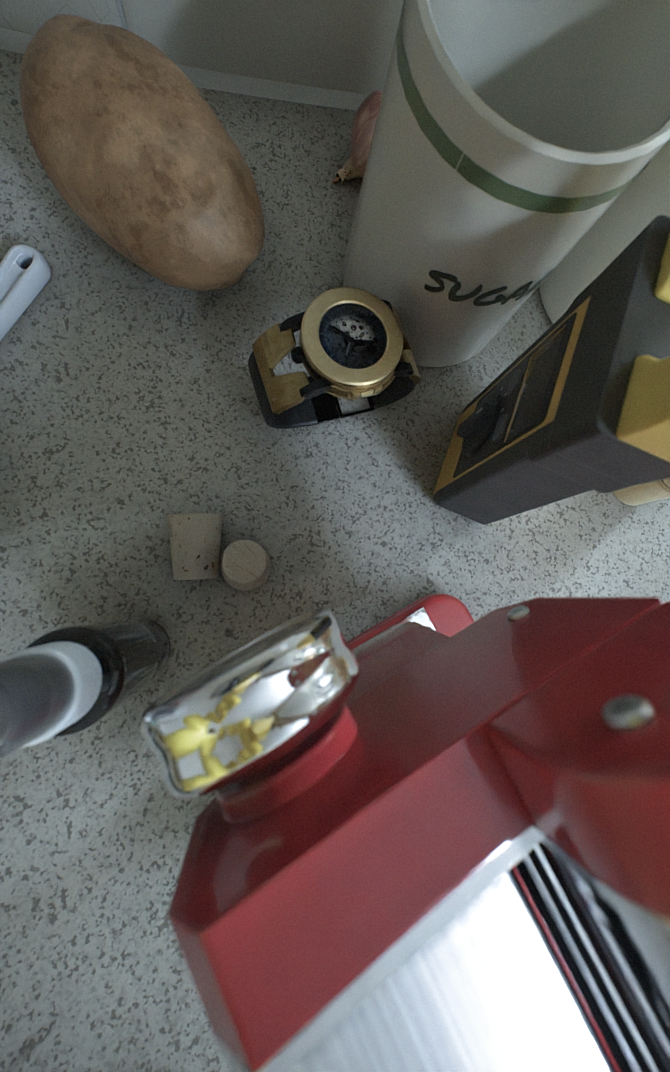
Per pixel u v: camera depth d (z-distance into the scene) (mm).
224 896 81
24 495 210
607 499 274
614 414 128
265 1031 75
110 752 199
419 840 84
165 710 99
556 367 163
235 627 218
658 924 66
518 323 283
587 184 153
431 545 246
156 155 188
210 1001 81
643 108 181
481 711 95
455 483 221
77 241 236
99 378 226
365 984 79
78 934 187
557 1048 84
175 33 247
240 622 219
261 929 77
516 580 253
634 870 65
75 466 217
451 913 83
